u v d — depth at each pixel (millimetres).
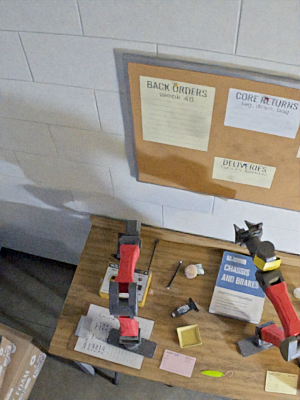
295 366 1643
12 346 2148
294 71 1050
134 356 1699
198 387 1624
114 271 1841
